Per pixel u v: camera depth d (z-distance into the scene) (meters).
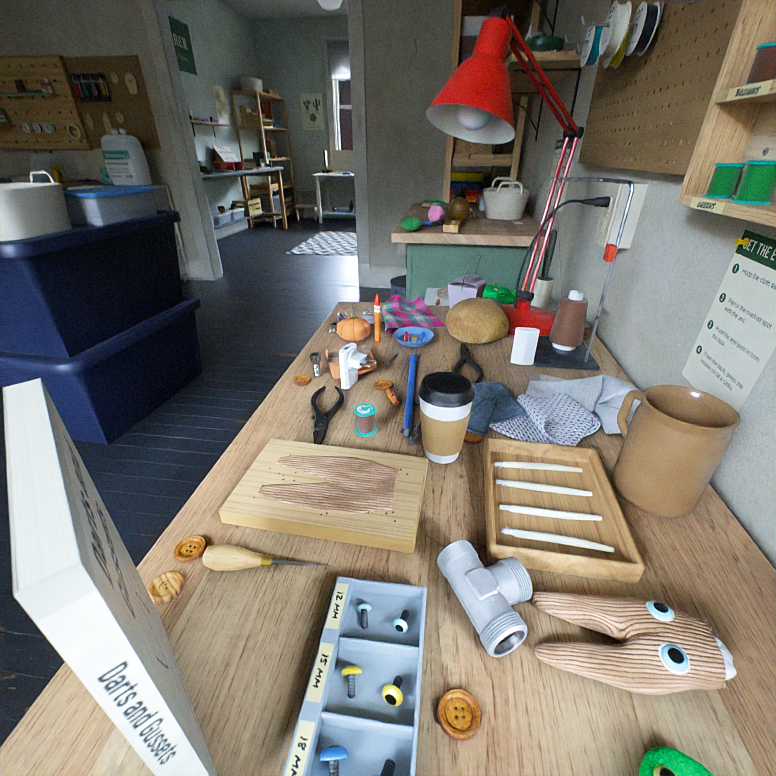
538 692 0.294
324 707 0.279
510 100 0.561
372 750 0.263
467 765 0.259
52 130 3.323
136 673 0.156
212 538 0.410
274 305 3.261
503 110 0.545
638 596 0.357
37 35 3.082
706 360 0.543
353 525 0.401
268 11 5.809
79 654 0.137
